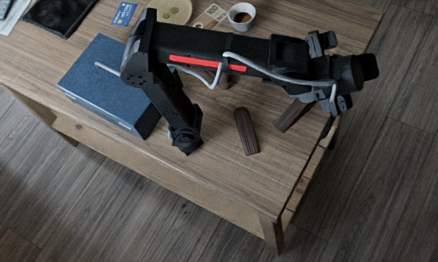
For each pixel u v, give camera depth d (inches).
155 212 75.32
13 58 50.68
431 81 78.13
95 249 74.10
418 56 80.62
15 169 82.96
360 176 72.76
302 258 68.62
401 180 71.50
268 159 40.88
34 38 51.51
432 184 70.51
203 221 73.42
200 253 71.25
